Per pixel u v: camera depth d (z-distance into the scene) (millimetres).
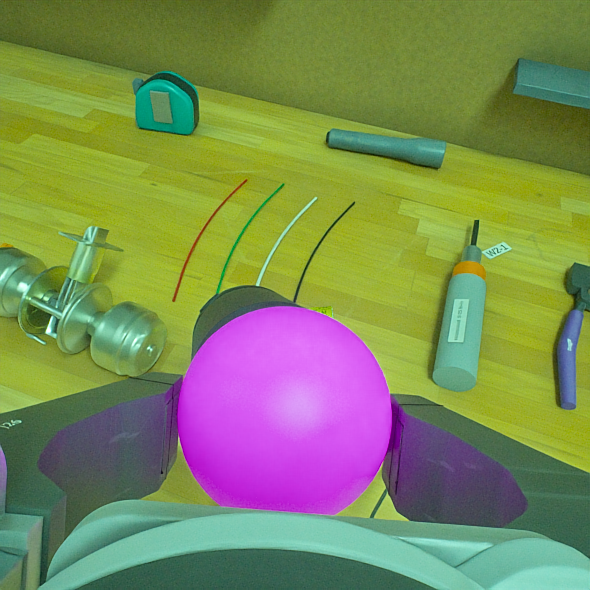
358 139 611
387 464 135
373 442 118
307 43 627
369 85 639
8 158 578
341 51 620
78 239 368
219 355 121
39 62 743
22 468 74
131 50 718
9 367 394
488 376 416
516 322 458
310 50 632
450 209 565
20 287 389
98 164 581
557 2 512
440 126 647
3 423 90
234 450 111
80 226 508
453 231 539
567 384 400
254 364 115
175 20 663
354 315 452
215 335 132
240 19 633
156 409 118
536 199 587
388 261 502
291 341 118
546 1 515
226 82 704
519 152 637
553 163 632
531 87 515
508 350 436
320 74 650
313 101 681
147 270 473
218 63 687
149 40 697
